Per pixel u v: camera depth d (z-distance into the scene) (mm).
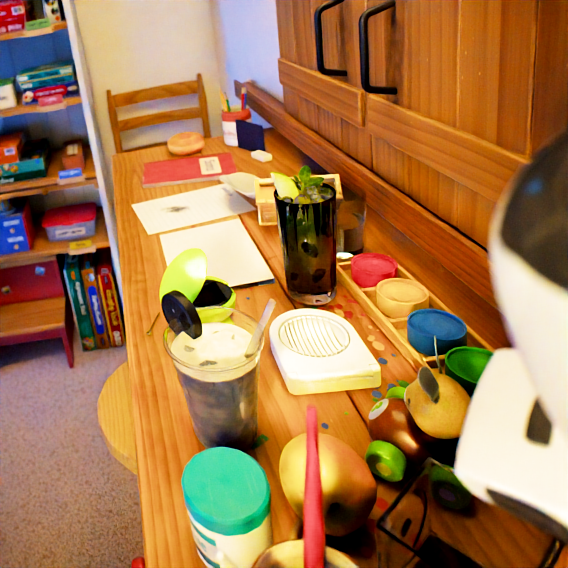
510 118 519
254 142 1261
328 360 572
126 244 960
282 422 538
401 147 715
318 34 846
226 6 1740
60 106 1754
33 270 2074
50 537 1398
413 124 676
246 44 1572
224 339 522
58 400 1860
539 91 478
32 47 2042
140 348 686
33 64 2061
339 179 833
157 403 593
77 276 1980
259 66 1475
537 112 484
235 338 520
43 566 1330
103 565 1305
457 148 595
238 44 1668
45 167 1900
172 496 486
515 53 498
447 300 660
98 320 2033
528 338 131
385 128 749
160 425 564
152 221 1027
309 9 972
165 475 507
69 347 1983
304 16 1002
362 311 671
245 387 479
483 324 611
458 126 603
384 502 444
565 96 451
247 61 1595
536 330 126
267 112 1294
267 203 857
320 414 538
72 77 1769
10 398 1915
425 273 719
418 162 697
